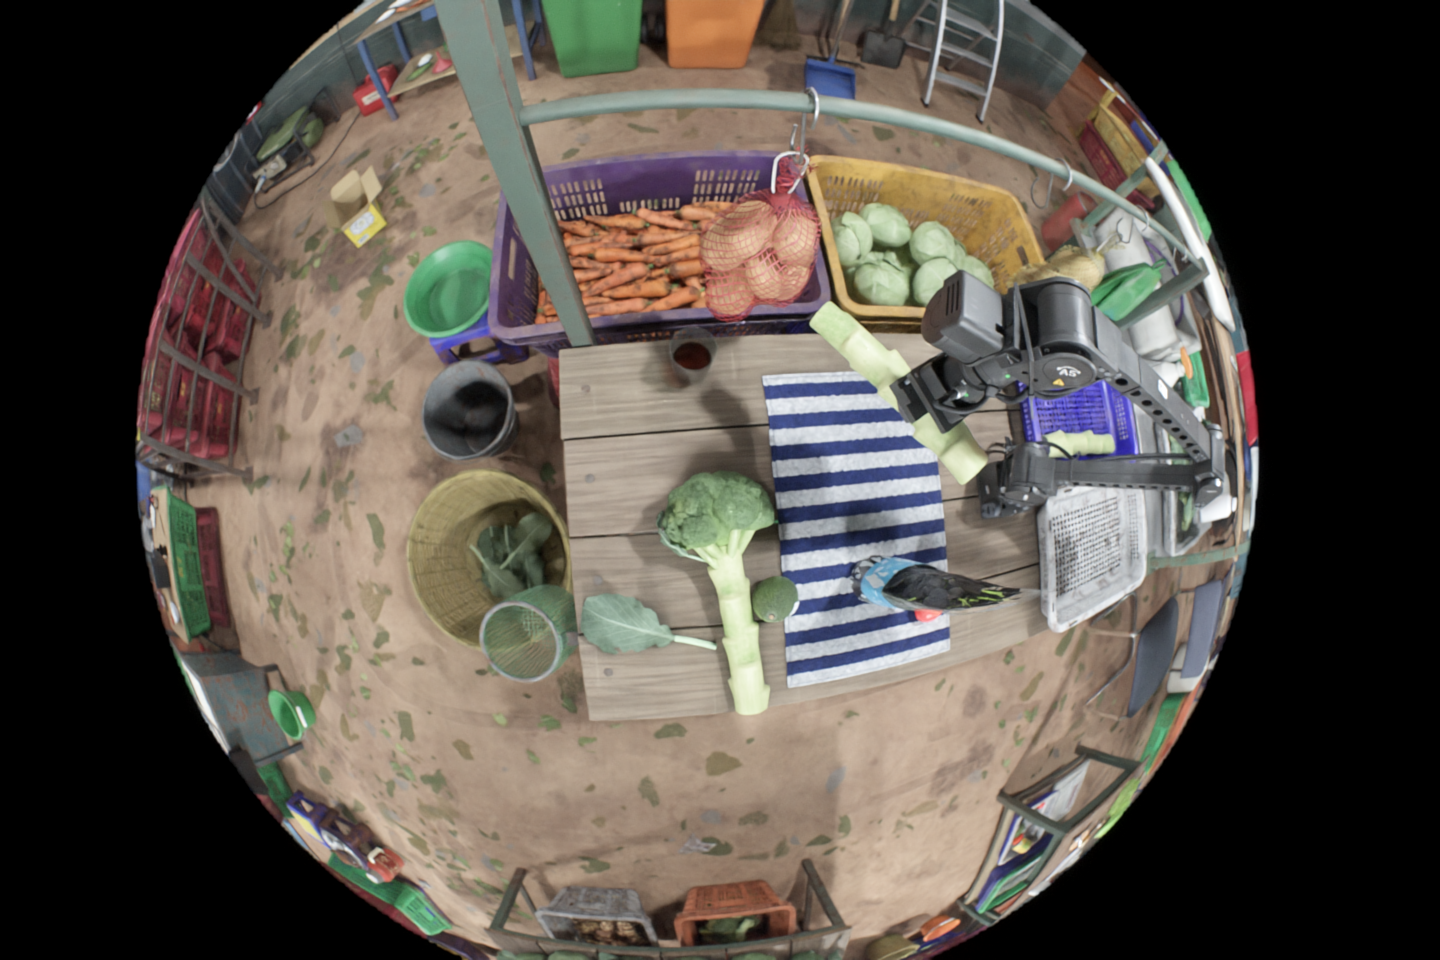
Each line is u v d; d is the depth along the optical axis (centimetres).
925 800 146.0
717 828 142.1
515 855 133.8
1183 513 86.4
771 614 70.0
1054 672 156.6
